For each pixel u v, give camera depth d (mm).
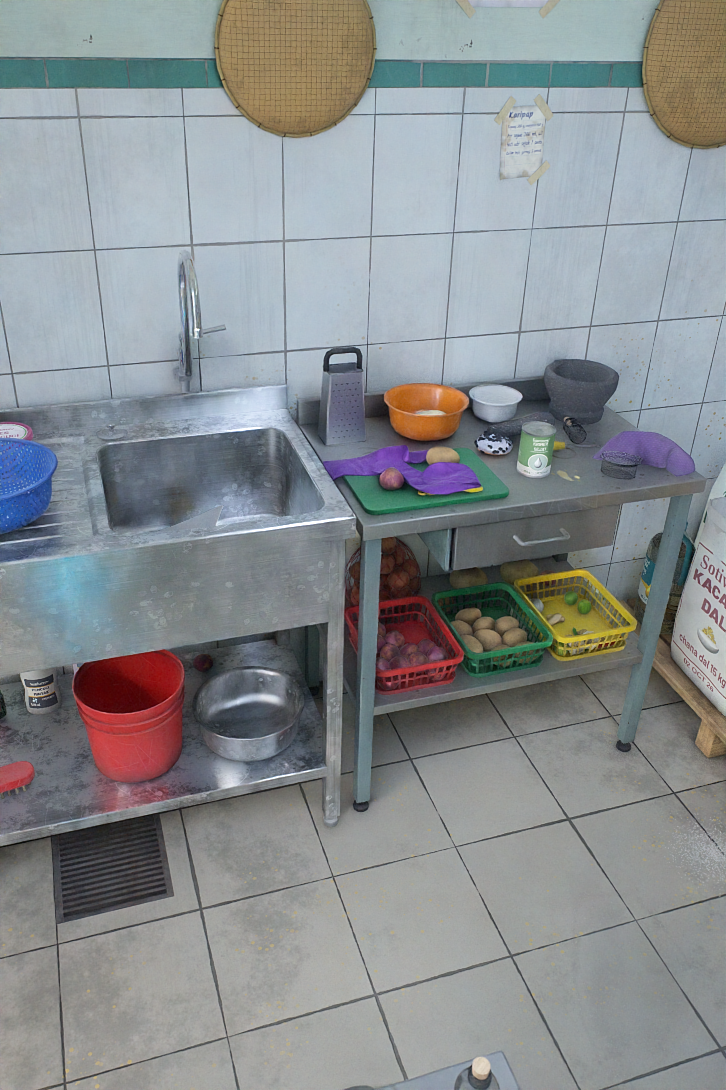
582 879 2130
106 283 1964
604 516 2035
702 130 2169
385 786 2358
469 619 2358
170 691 2166
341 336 2187
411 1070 1746
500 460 2111
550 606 2485
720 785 2393
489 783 2377
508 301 2277
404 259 2140
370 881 2109
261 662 2453
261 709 2286
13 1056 1747
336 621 1929
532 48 1992
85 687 2085
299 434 2097
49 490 1736
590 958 1957
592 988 1899
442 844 2205
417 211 2093
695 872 2155
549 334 2359
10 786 2010
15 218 1848
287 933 1988
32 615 1684
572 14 1982
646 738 2536
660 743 2520
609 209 2237
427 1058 1766
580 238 2251
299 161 1961
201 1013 1830
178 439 2080
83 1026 1801
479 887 2103
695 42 2045
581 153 2144
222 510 2193
